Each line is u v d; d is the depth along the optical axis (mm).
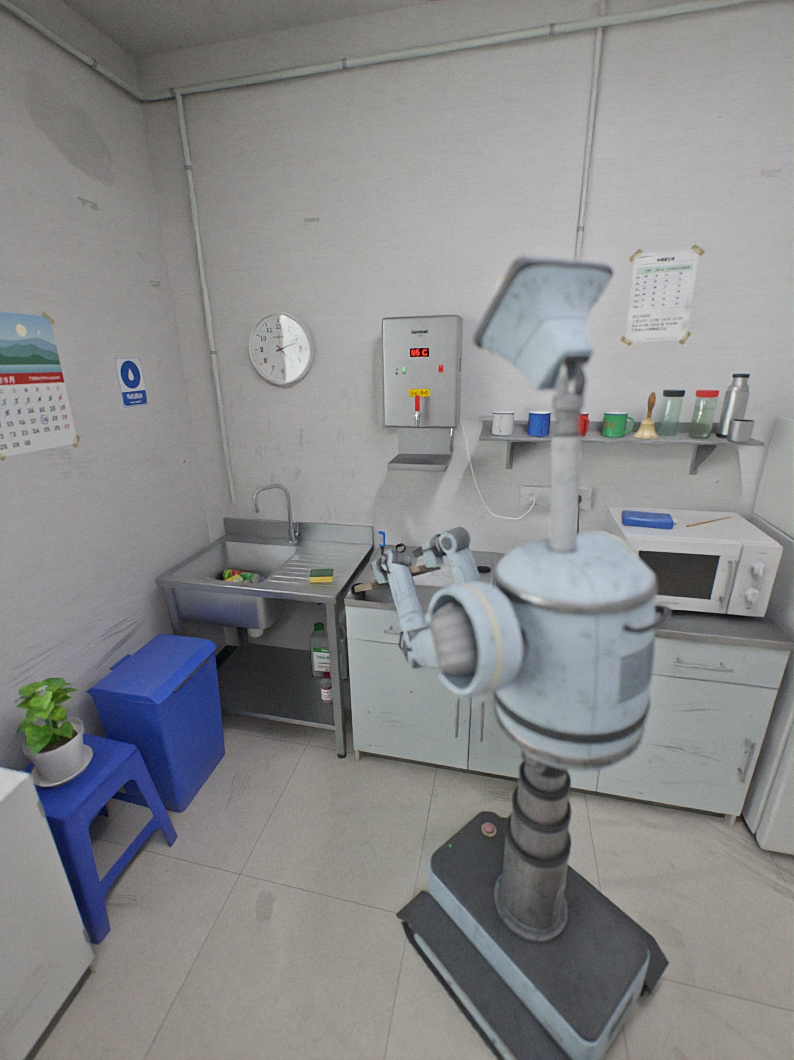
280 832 1812
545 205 1735
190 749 1899
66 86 1615
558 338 862
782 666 1531
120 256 1878
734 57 1495
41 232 1561
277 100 1821
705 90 1536
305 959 1429
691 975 1373
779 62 1476
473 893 1365
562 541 968
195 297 2149
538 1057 1123
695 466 1884
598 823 1820
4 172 1439
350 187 1861
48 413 1622
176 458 2269
